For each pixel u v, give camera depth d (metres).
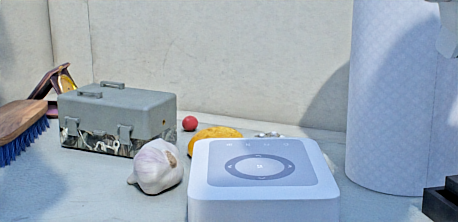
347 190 0.645
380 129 0.621
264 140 0.617
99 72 1.030
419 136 0.609
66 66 0.959
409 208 0.601
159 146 0.646
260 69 0.881
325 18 0.815
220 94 0.925
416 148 0.613
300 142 0.610
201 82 0.936
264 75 0.881
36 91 0.911
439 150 0.617
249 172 0.532
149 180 0.612
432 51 0.585
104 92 0.783
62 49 1.056
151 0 0.942
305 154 0.576
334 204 0.491
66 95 0.767
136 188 0.657
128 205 0.615
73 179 0.685
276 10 0.846
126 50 0.990
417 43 0.583
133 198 0.632
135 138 0.732
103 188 0.659
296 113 0.872
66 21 1.036
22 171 0.712
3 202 0.628
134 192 0.647
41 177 0.693
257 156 0.572
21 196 0.642
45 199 0.633
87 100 0.750
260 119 0.903
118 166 0.723
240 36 0.883
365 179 0.648
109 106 0.736
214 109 0.937
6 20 0.970
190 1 0.909
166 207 0.609
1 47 0.967
